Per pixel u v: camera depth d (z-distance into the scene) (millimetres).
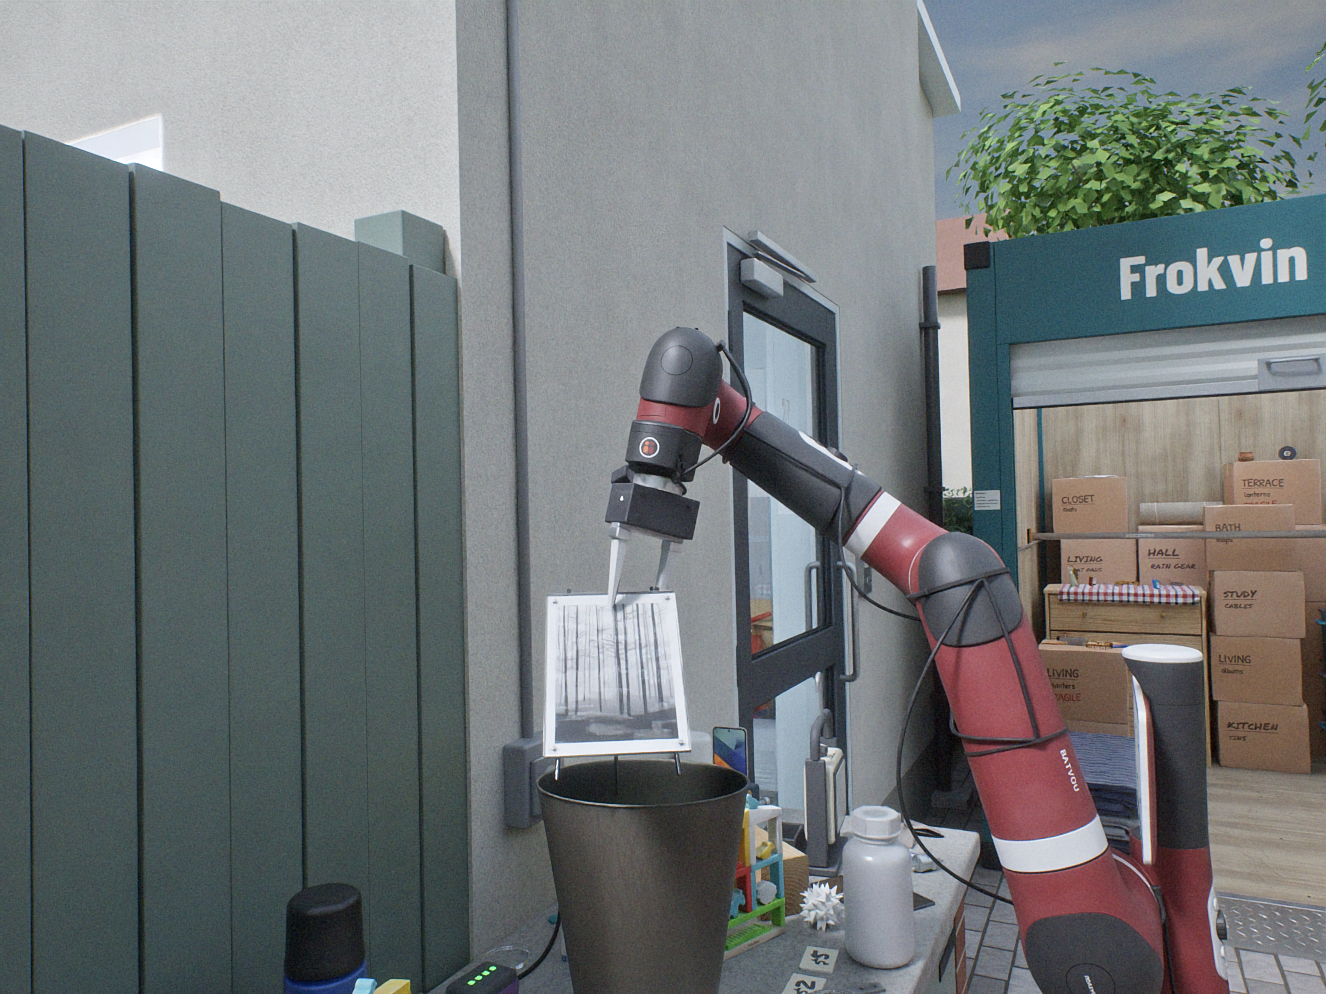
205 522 974
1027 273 3624
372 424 1201
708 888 1089
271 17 1530
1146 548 5464
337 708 1129
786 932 1395
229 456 1007
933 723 4570
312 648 1097
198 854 957
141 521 911
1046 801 918
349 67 1454
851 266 3391
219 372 994
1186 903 1042
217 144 1586
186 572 953
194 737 956
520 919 1442
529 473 1498
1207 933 1042
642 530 1084
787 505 1203
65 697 846
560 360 1592
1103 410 5959
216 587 984
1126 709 4477
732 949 1322
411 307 1276
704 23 2209
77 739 854
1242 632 4903
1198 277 3369
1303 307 3231
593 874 1084
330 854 1113
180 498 949
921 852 1704
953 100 9623
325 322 1130
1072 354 3606
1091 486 5610
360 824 1158
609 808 1071
